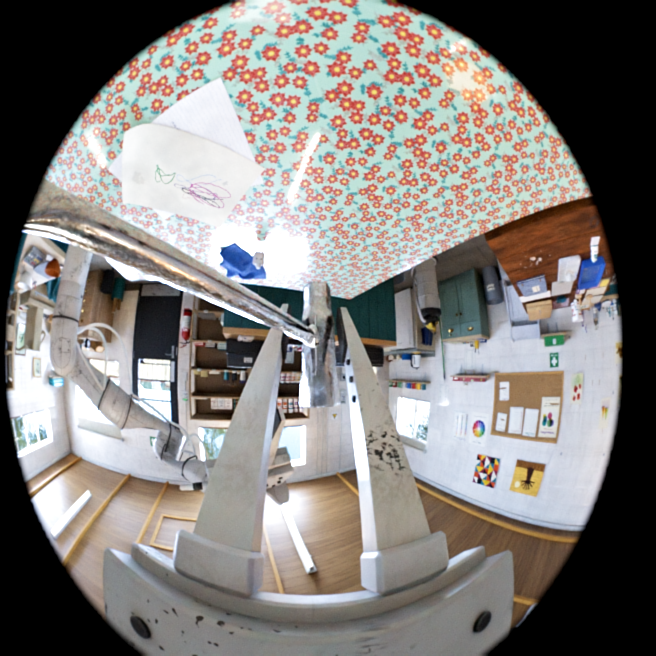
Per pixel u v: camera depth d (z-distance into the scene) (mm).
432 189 266
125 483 1692
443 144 163
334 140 210
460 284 2040
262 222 415
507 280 1480
